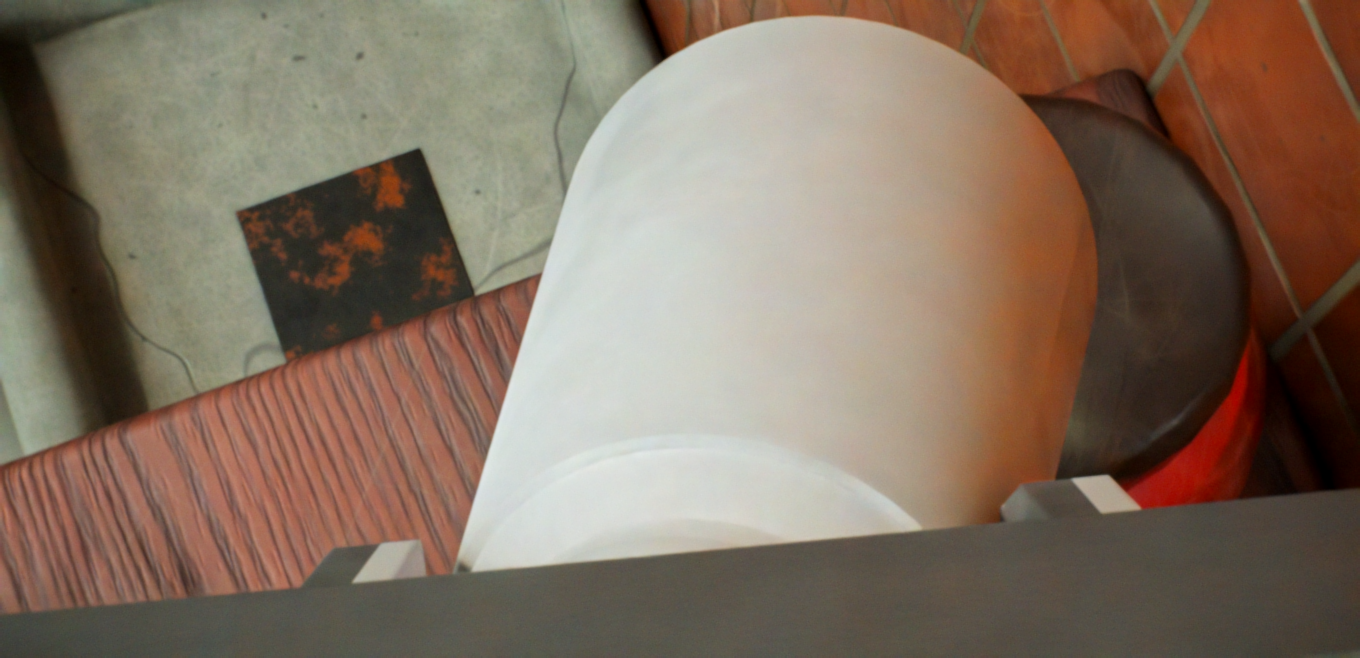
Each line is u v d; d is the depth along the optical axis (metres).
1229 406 0.378
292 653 0.107
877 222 0.203
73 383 1.233
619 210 0.213
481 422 0.534
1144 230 0.354
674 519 0.171
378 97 1.370
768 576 0.111
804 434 0.173
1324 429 0.531
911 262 0.200
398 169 1.354
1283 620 0.098
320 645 0.107
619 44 1.286
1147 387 0.347
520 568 0.116
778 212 0.202
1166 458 0.351
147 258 1.338
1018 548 0.111
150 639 0.110
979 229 0.212
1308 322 0.518
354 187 1.350
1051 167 0.235
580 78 1.372
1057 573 0.107
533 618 0.108
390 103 1.369
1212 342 0.350
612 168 0.226
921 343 0.191
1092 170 0.357
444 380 0.537
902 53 0.232
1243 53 0.500
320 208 1.346
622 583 0.112
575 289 0.205
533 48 1.381
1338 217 0.481
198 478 0.529
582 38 1.299
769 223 0.200
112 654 0.109
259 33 1.379
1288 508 0.113
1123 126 0.360
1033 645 0.098
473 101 1.370
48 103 1.364
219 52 1.375
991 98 0.233
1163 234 0.354
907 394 0.184
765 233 0.198
